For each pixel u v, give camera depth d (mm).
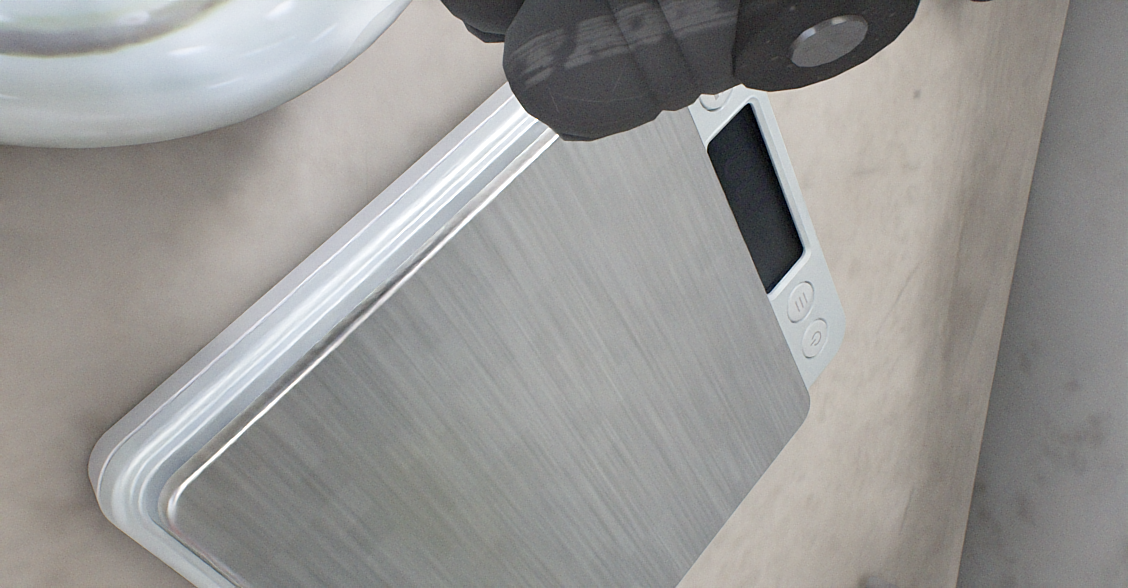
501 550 167
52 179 126
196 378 134
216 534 130
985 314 321
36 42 107
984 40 275
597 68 81
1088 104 324
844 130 241
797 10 76
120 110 105
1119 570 346
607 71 81
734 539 255
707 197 180
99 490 129
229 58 115
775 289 214
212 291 144
